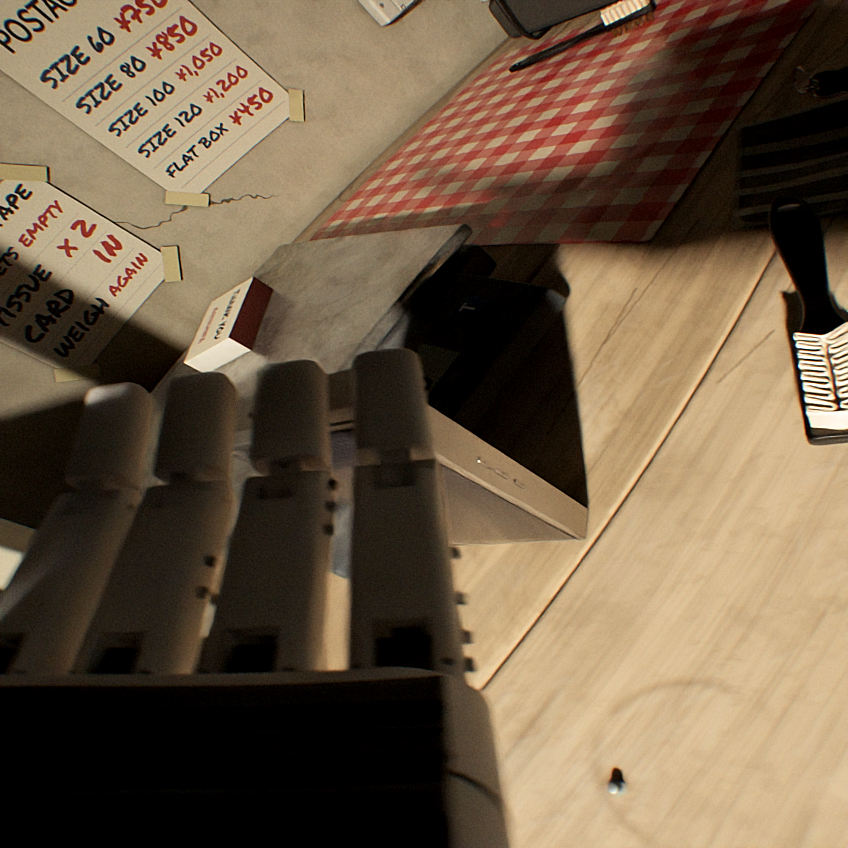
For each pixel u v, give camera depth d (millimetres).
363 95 681
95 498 105
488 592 249
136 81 525
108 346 604
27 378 561
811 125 278
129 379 629
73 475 109
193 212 613
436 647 71
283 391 117
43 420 583
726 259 280
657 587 207
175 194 590
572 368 300
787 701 158
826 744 146
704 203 314
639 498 235
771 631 174
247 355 432
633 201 351
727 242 286
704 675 178
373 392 114
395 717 50
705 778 158
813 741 148
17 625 79
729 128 341
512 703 210
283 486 105
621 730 181
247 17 566
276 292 477
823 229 254
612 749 179
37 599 83
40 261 532
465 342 322
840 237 245
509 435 298
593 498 248
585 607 219
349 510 298
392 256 390
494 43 768
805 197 269
